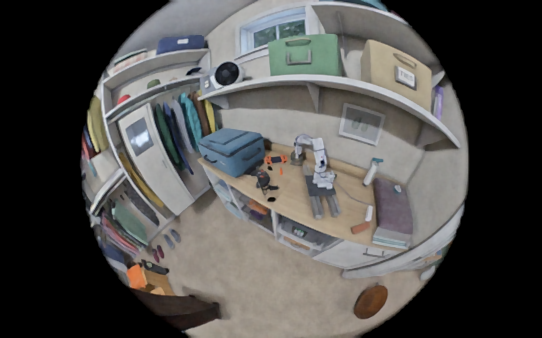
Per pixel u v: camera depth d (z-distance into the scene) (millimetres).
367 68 211
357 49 262
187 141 875
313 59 271
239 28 425
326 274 696
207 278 623
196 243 974
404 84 122
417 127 254
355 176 684
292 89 633
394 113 341
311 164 826
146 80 396
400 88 144
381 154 508
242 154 674
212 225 1238
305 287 611
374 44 104
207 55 721
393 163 468
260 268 830
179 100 772
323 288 559
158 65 393
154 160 573
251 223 1309
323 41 201
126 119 243
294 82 432
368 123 473
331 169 766
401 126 341
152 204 706
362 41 204
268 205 559
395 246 215
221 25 420
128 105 290
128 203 485
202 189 1675
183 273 562
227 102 996
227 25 416
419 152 293
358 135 547
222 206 1515
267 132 951
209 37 558
